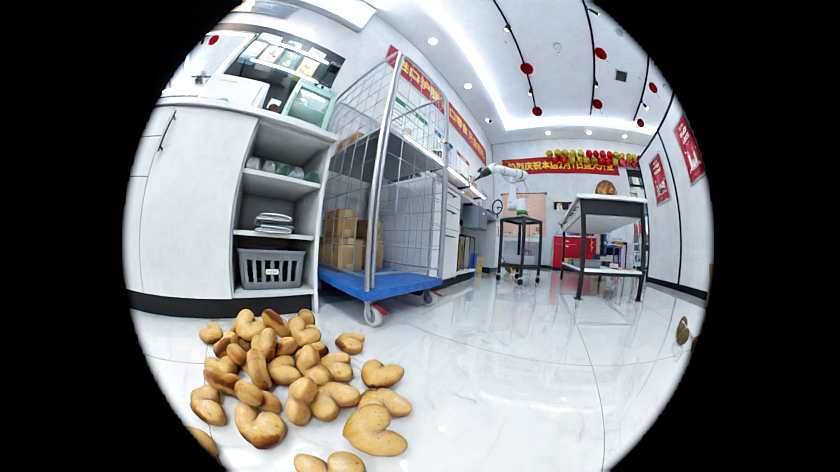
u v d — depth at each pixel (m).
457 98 3.001
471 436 0.201
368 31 1.143
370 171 1.213
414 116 1.958
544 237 3.968
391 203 1.489
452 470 0.123
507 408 0.264
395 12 1.097
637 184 2.146
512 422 0.217
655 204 0.984
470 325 0.780
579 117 2.611
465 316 0.899
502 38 1.448
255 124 0.424
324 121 0.805
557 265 3.317
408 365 0.462
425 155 0.947
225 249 0.405
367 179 1.382
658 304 0.436
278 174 0.607
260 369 0.197
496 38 1.488
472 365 0.463
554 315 0.818
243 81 0.345
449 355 0.526
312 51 0.672
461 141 3.075
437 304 1.098
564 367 0.357
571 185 3.493
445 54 1.985
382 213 1.548
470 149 3.435
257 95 0.452
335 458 0.108
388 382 0.340
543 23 0.761
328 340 0.534
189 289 0.258
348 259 1.020
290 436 0.133
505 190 4.648
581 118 2.604
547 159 3.863
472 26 1.352
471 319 0.856
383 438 0.168
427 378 0.404
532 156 4.135
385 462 0.139
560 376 0.323
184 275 0.244
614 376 0.203
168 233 0.179
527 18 0.812
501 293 1.416
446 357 0.514
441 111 2.466
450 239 1.475
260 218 0.528
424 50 1.930
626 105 1.215
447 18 1.264
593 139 2.900
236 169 0.409
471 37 1.603
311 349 0.319
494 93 2.948
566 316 0.773
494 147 4.830
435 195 1.271
